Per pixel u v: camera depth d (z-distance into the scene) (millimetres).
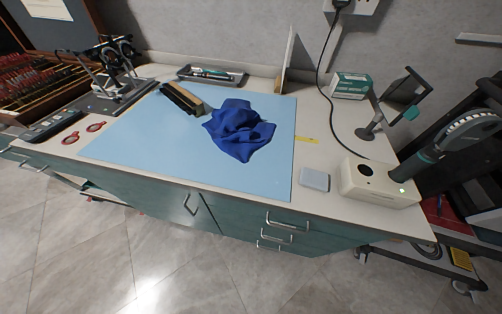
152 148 399
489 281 885
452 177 525
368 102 579
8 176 1200
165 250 928
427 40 492
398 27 484
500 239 565
